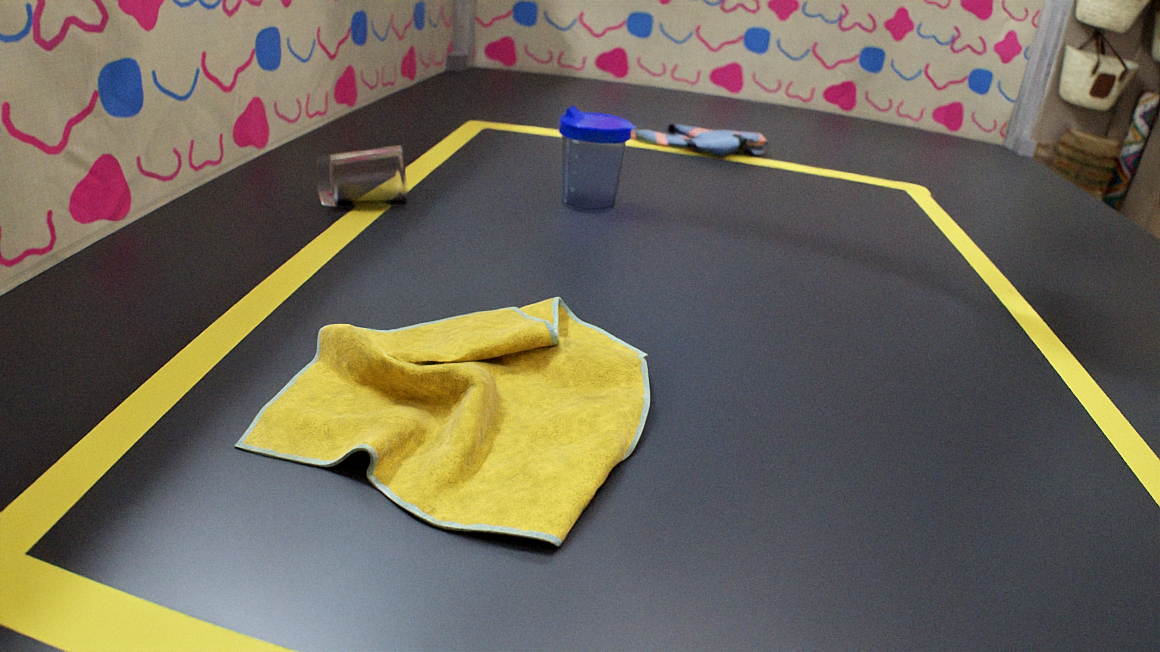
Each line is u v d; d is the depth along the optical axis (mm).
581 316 493
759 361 458
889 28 1266
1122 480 359
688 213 709
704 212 717
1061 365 484
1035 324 548
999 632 261
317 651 236
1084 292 628
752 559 300
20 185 442
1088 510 334
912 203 835
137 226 569
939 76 1290
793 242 664
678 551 302
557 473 329
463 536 299
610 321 490
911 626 266
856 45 1295
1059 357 496
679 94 1346
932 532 319
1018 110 1275
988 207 867
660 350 460
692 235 654
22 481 284
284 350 418
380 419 343
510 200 697
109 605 235
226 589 254
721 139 930
